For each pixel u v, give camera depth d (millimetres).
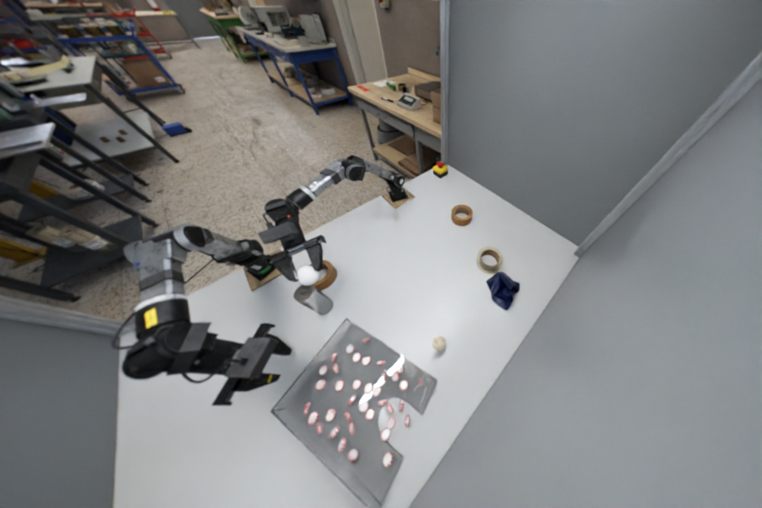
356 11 2833
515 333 700
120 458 491
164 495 458
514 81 767
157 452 499
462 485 287
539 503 147
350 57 3101
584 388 196
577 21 563
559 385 244
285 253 568
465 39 817
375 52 3277
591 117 654
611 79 575
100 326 604
